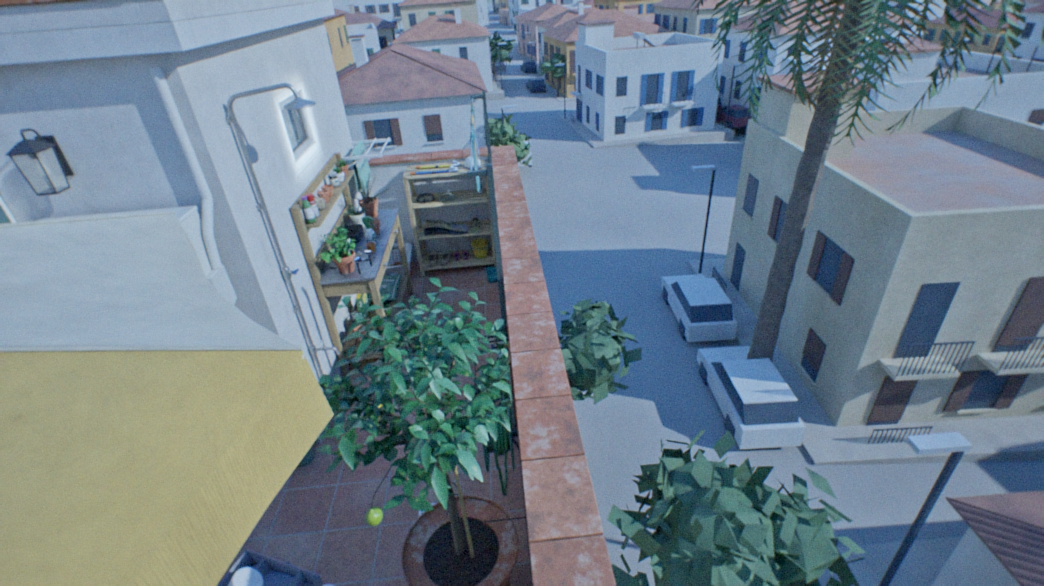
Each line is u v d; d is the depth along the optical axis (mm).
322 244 3664
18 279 748
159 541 463
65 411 524
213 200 2417
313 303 3386
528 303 2565
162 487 498
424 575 2129
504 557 2169
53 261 823
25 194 2334
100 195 2363
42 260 817
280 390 629
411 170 4720
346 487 2991
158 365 591
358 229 3980
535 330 2366
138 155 2286
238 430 566
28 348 555
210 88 2363
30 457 483
